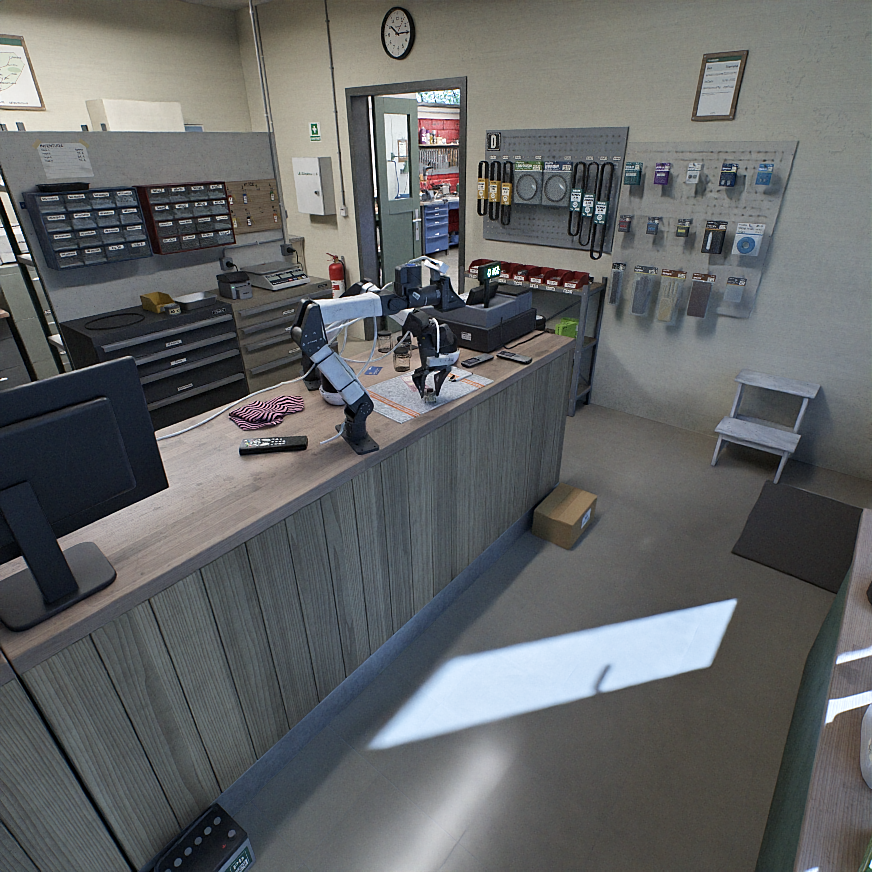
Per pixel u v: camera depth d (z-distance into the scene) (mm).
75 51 3968
